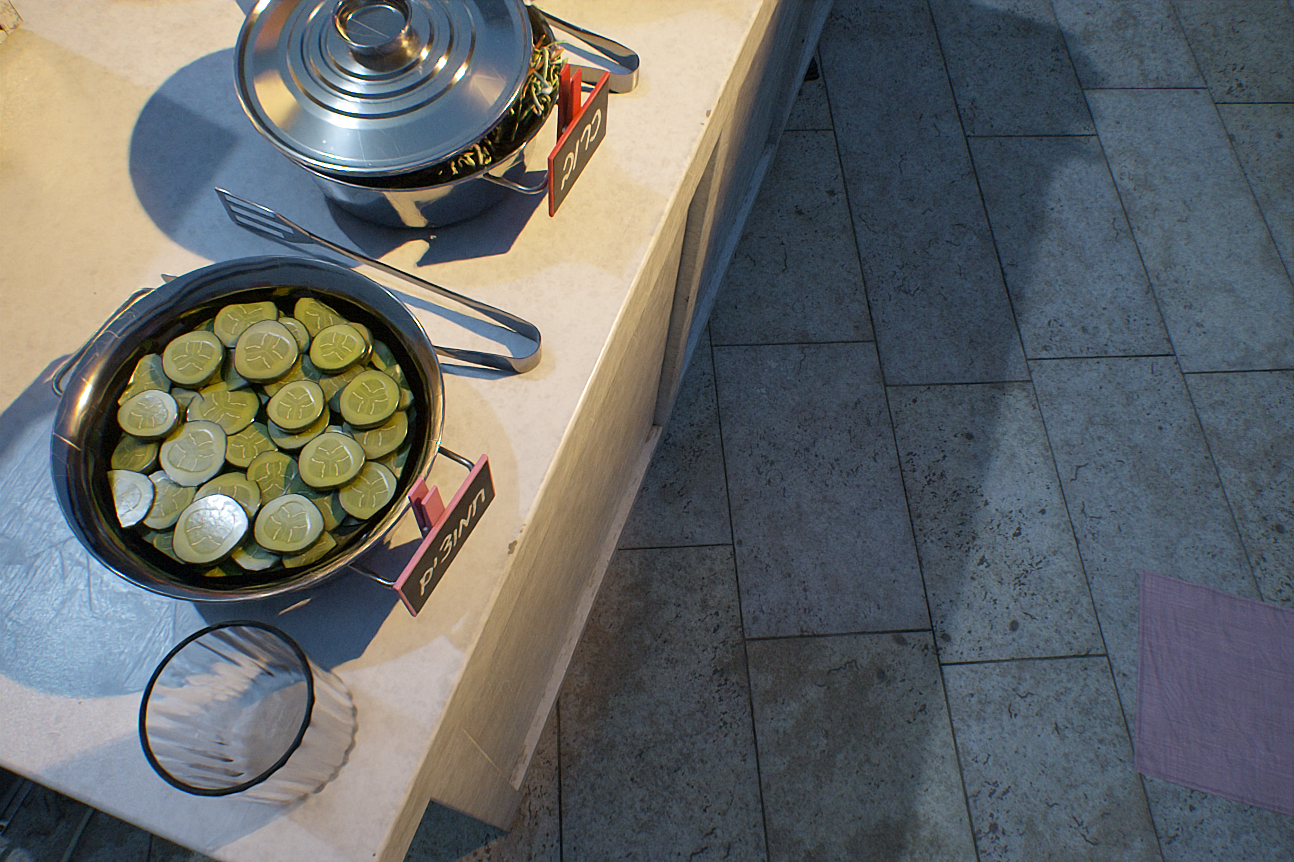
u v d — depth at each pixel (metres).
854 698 1.295
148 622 0.467
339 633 0.471
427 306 0.556
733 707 1.280
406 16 0.525
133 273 0.554
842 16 1.873
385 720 0.454
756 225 1.636
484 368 0.540
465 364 0.541
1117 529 1.428
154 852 1.162
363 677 0.462
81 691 0.451
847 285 1.593
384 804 0.438
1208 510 1.451
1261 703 1.325
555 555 0.847
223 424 0.461
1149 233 1.681
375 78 0.518
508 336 0.550
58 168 0.583
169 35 0.636
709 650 1.311
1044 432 1.493
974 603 1.364
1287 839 1.249
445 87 0.520
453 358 0.536
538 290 0.565
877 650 1.326
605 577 1.287
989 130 1.765
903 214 1.666
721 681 1.294
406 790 0.442
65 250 0.558
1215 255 1.668
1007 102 1.799
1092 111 1.802
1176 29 1.916
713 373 1.507
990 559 1.395
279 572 0.443
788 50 1.381
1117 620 1.366
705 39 0.665
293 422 0.458
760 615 1.337
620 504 1.296
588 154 0.564
